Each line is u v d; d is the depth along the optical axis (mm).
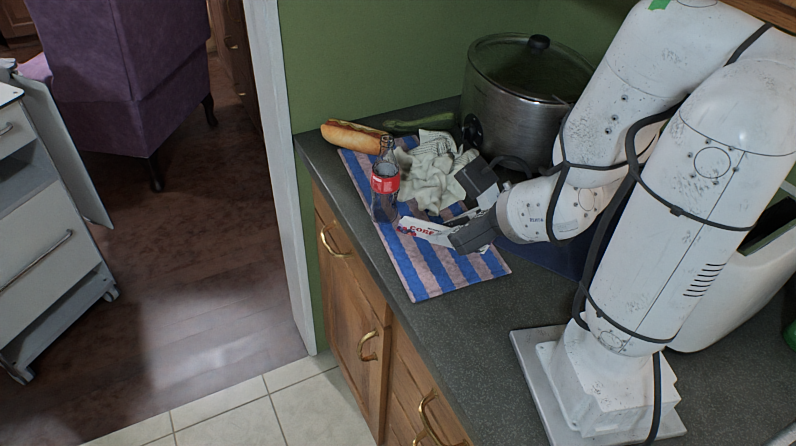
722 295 639
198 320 1834
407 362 918
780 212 733
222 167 2475
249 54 2198
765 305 810
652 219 365
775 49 353
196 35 2259
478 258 861
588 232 917
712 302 651
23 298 1496
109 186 2349
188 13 2151
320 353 1753
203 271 2000
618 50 425
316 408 1609
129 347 1744
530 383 688
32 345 1607
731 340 760
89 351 1727
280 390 1649
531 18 1213
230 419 1574
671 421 652
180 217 2215
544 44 953
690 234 348
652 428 536
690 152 326
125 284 1940
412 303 794
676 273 372
